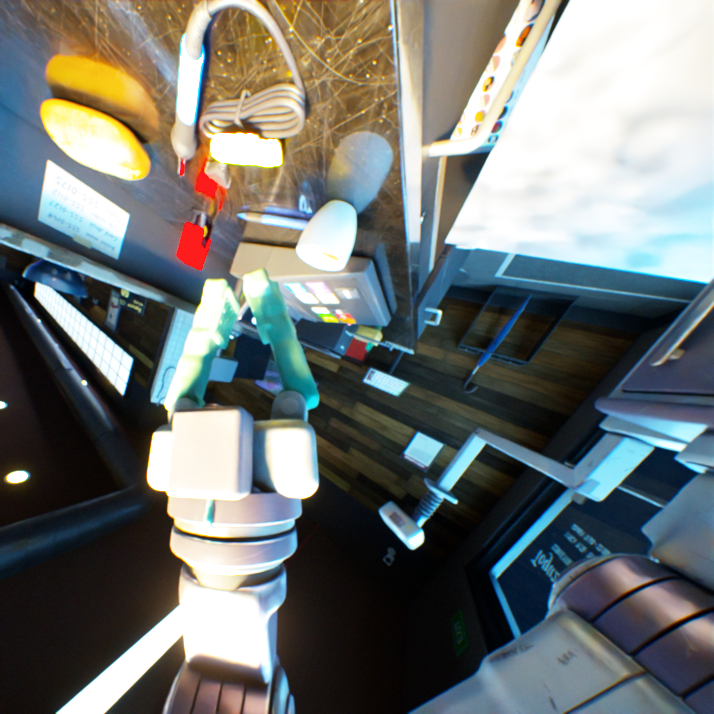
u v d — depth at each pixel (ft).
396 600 7.612
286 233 1.302
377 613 6.923
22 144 1.303
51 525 4.695
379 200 0.786
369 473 8.268
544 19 0.667
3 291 23.987
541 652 0.498
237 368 3.612
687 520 0.507
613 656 0.447
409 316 1.820
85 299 15.084
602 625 0.475
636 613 0.450
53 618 4.303
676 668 0.402
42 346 12.927
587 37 0.525
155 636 4.199
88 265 1.476
